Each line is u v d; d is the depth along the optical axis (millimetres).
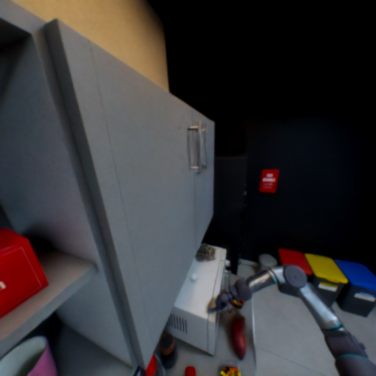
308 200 1670
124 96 205
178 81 979
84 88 154
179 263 457
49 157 178
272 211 1853
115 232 207
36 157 188
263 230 1974
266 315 1570
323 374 1162
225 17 752
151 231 294
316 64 1253
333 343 482
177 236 425
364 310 1496
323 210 1648
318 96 1370
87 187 186
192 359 673
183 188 442
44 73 139
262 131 1619
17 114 174
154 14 692
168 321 719
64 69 142
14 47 142
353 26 843
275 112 1524
